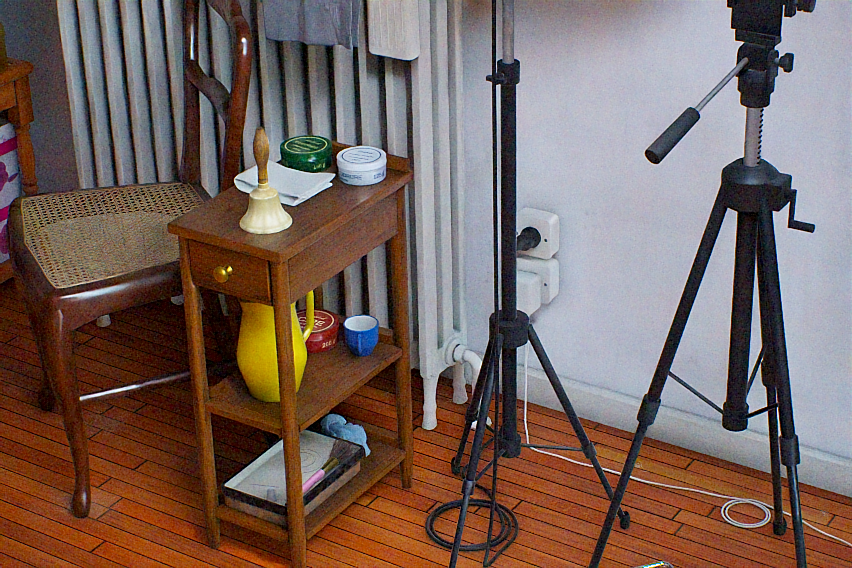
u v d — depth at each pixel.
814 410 3.178
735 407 2.741
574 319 3.391
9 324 3.861
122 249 3.143
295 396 2.850
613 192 3.229
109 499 3.242
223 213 2.849
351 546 3.093
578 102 3.194
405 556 3.063
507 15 2.706
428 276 3.287
